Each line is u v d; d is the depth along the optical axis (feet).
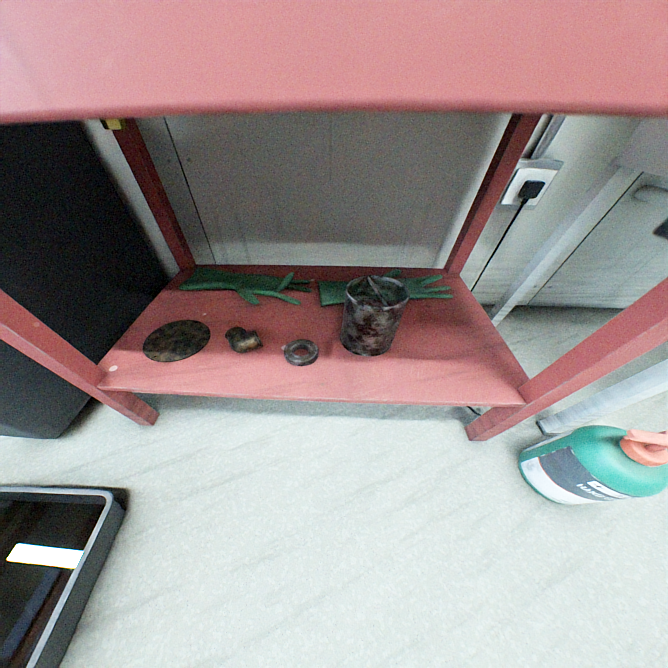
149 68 0.355
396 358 1.540
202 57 0.344
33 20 0.319
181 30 0.324
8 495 1.388
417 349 1.593
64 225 1.589
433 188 2.020
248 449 1.780
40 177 1.427
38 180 1.418
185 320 1.810
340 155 1.873
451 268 2.225
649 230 2.162
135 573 1.281
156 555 1.338
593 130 1.648
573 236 1.771
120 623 1.145
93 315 1.841
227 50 0.338
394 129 1.726
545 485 1.458
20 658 1.011
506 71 0.339
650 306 0.791
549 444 1.475
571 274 2.583
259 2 0.303
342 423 1.922
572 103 0.362
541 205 2.064
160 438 1.837
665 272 2.488
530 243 2.341
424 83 0.355
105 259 1.920
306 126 1.740
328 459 1.725
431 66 0.341
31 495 1.372
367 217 2.248
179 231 2.146
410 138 1.762
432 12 0.302
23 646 1.036
